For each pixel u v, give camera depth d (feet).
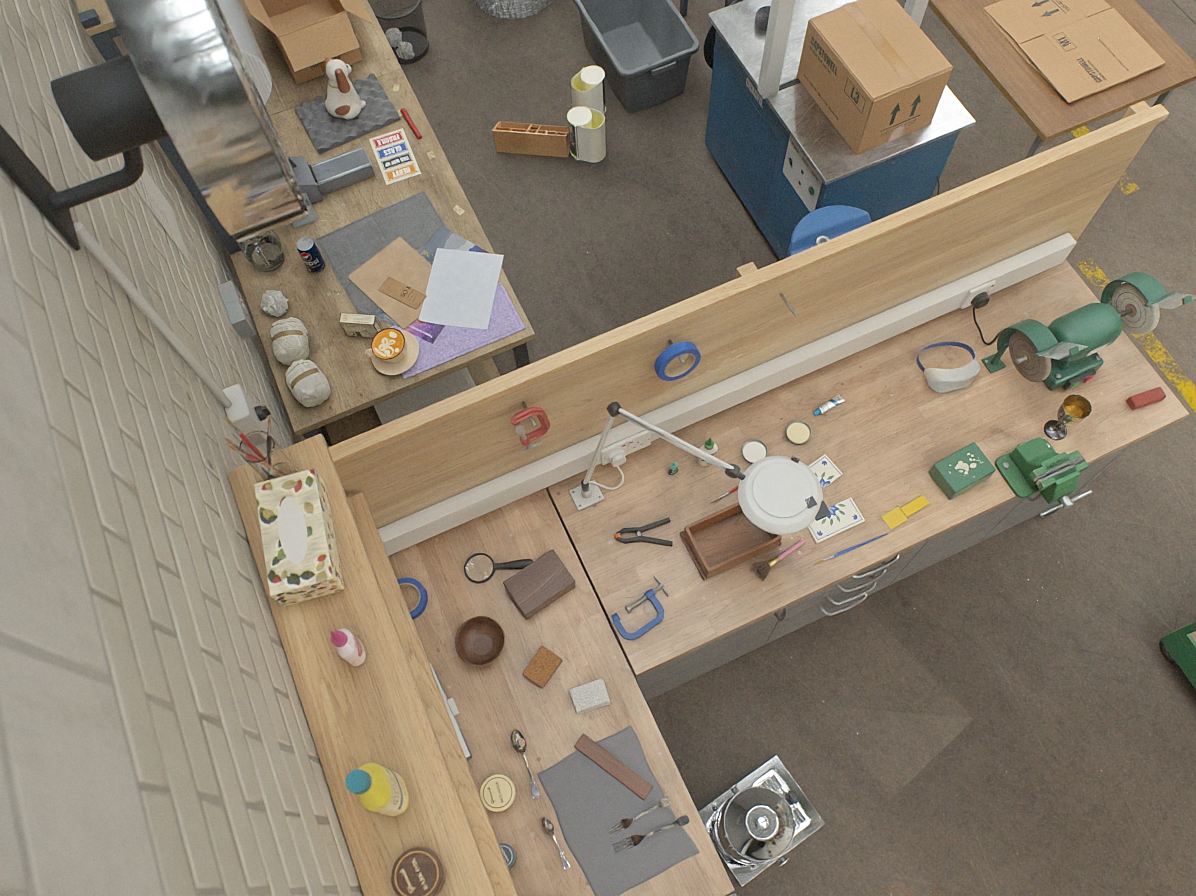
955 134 11.265
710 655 9.758
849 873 10.215
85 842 2.737
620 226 13.682
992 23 11.506
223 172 4.280
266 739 4.756
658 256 13.456
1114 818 10.353
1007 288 9.591
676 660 9.160
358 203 10.386
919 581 11.469
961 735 10.746
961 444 8.926
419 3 14.264
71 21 7.688
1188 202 13.549
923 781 10.563
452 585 8.530
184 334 6.848
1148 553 11.521
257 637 5.407
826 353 8.783
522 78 14.862
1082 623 11.208
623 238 13.597
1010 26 11.405
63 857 2.598
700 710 10.943
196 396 6.408
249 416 7.047
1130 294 8.751
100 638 3.407
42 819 2.577
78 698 3.058
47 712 2.837
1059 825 10.342
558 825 7.701
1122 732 10.706
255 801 4.245
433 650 8.301
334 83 10.365
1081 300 9.509
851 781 10.586
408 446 7.182
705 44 13.178
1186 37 14.784
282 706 5.287
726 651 9.977
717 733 10.835
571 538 8.678
